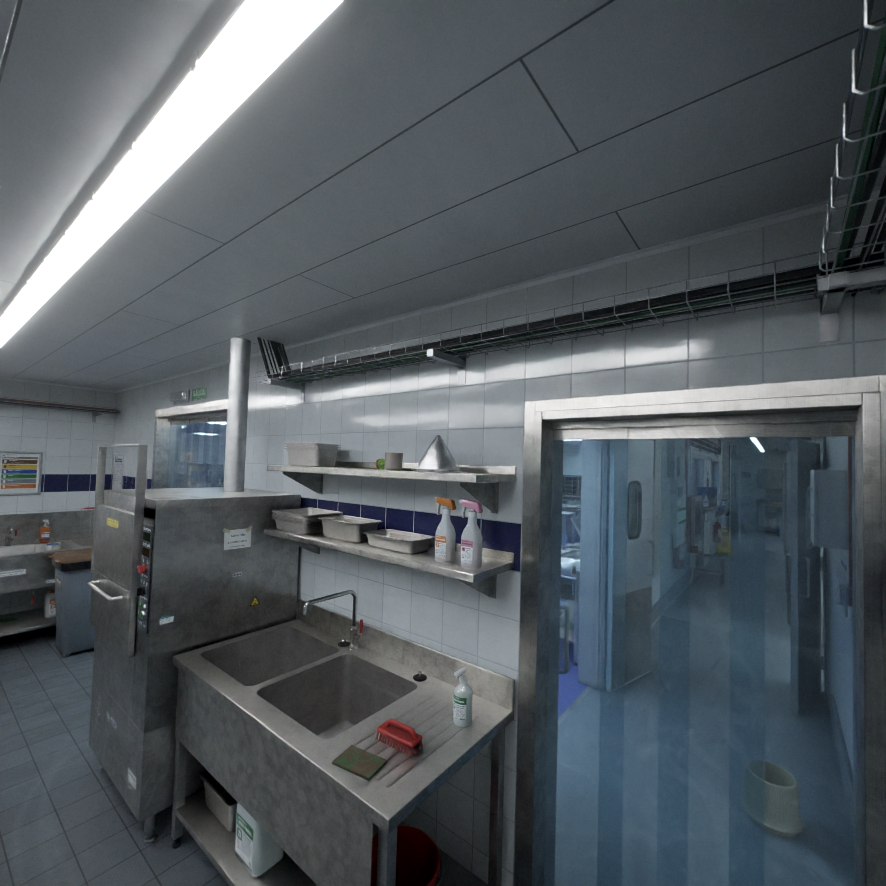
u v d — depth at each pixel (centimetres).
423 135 101.2
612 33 76.2
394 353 196.7
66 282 194.4
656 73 83.7
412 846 164.7
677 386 143.2
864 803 111.1
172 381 413.7
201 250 160.6
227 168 114.7
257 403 312.4
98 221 128.0
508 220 135.1
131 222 142.7
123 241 155.6
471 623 189.1
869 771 110.4
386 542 192.1
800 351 123.9
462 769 188.4
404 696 178.6
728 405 133.0
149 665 203.7
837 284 101.9
